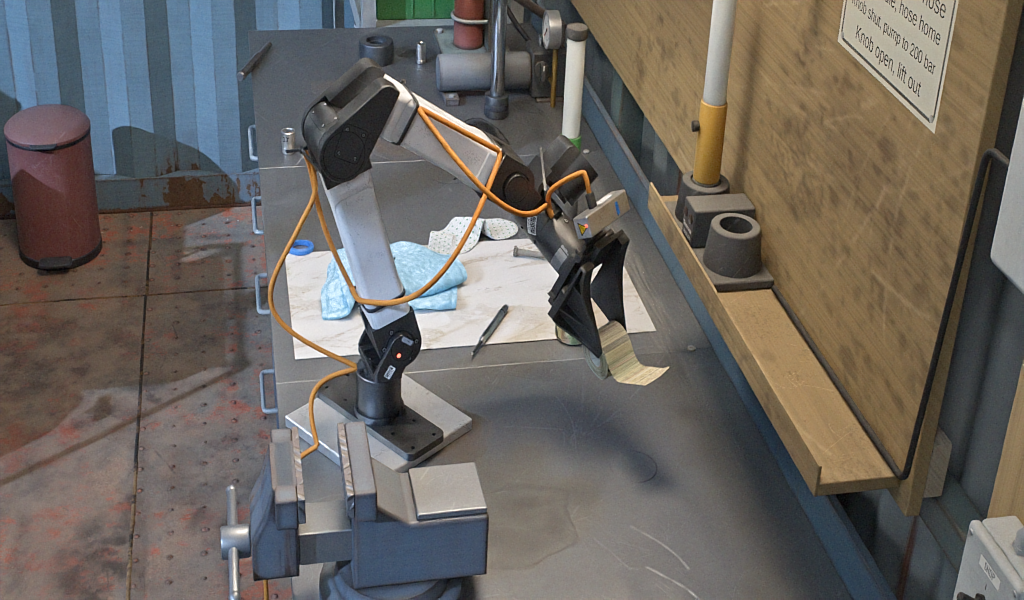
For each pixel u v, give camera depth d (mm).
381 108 1611
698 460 1835
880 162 1466
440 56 2771
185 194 4370
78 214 3992
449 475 1570
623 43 2406
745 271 1757
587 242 1762
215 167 4366
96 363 3641
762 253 1812
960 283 1334
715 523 1728
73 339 3730
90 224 4046
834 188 1583
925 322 1387
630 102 2567
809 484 1448
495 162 1702
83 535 3076
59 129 3888
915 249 1400
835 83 1566
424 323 2079
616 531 1705
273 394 3567
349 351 2004
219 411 3492
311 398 1788
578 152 1787
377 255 1716
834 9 1559
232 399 3539
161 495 3206
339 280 2101
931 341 1377
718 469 1821
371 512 1466
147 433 3401
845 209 1557
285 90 2795
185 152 4352
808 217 1660
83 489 3209
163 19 4150
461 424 1845
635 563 1657
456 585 1580
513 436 1857
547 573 1634
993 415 1430
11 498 3168
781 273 1752
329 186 1638
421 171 2518
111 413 3461
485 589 1605
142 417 3454
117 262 4085
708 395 1964
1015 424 1264
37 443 3343
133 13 4093
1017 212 1118
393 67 2929
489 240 2313
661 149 2507
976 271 1445
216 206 4402
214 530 3114
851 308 1555
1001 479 1293
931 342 1377
